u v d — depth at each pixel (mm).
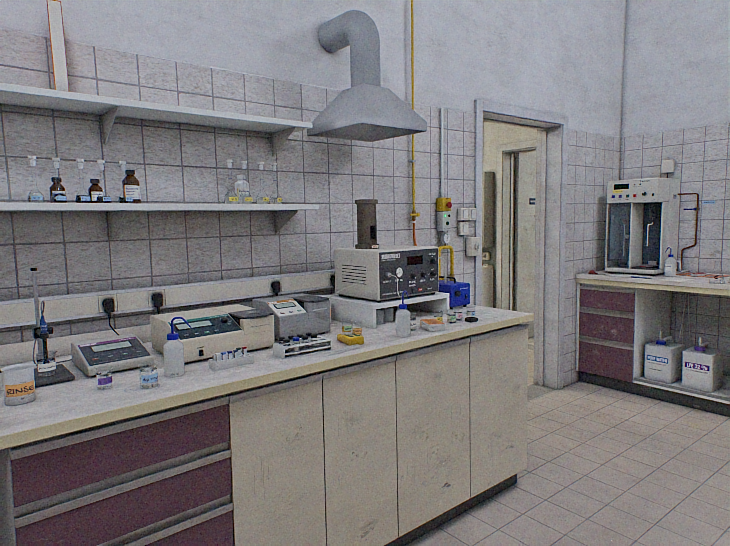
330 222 2707
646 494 2637
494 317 2514
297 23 2521
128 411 1407
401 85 2966
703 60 4115
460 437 2348
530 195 5810
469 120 3340
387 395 2048
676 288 3727
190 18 2201
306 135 2581
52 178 1850
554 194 4095
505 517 2446
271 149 2465
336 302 2510
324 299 2197
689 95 4201
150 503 1493
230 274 2374
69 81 1934
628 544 2247
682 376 3868
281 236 2528
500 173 5563
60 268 1951
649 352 4033
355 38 2380
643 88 4452
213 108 2278
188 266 2251
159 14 2124
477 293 3479
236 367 1747
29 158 1722
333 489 1907
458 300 2765
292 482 1792
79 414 1355
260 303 2185
